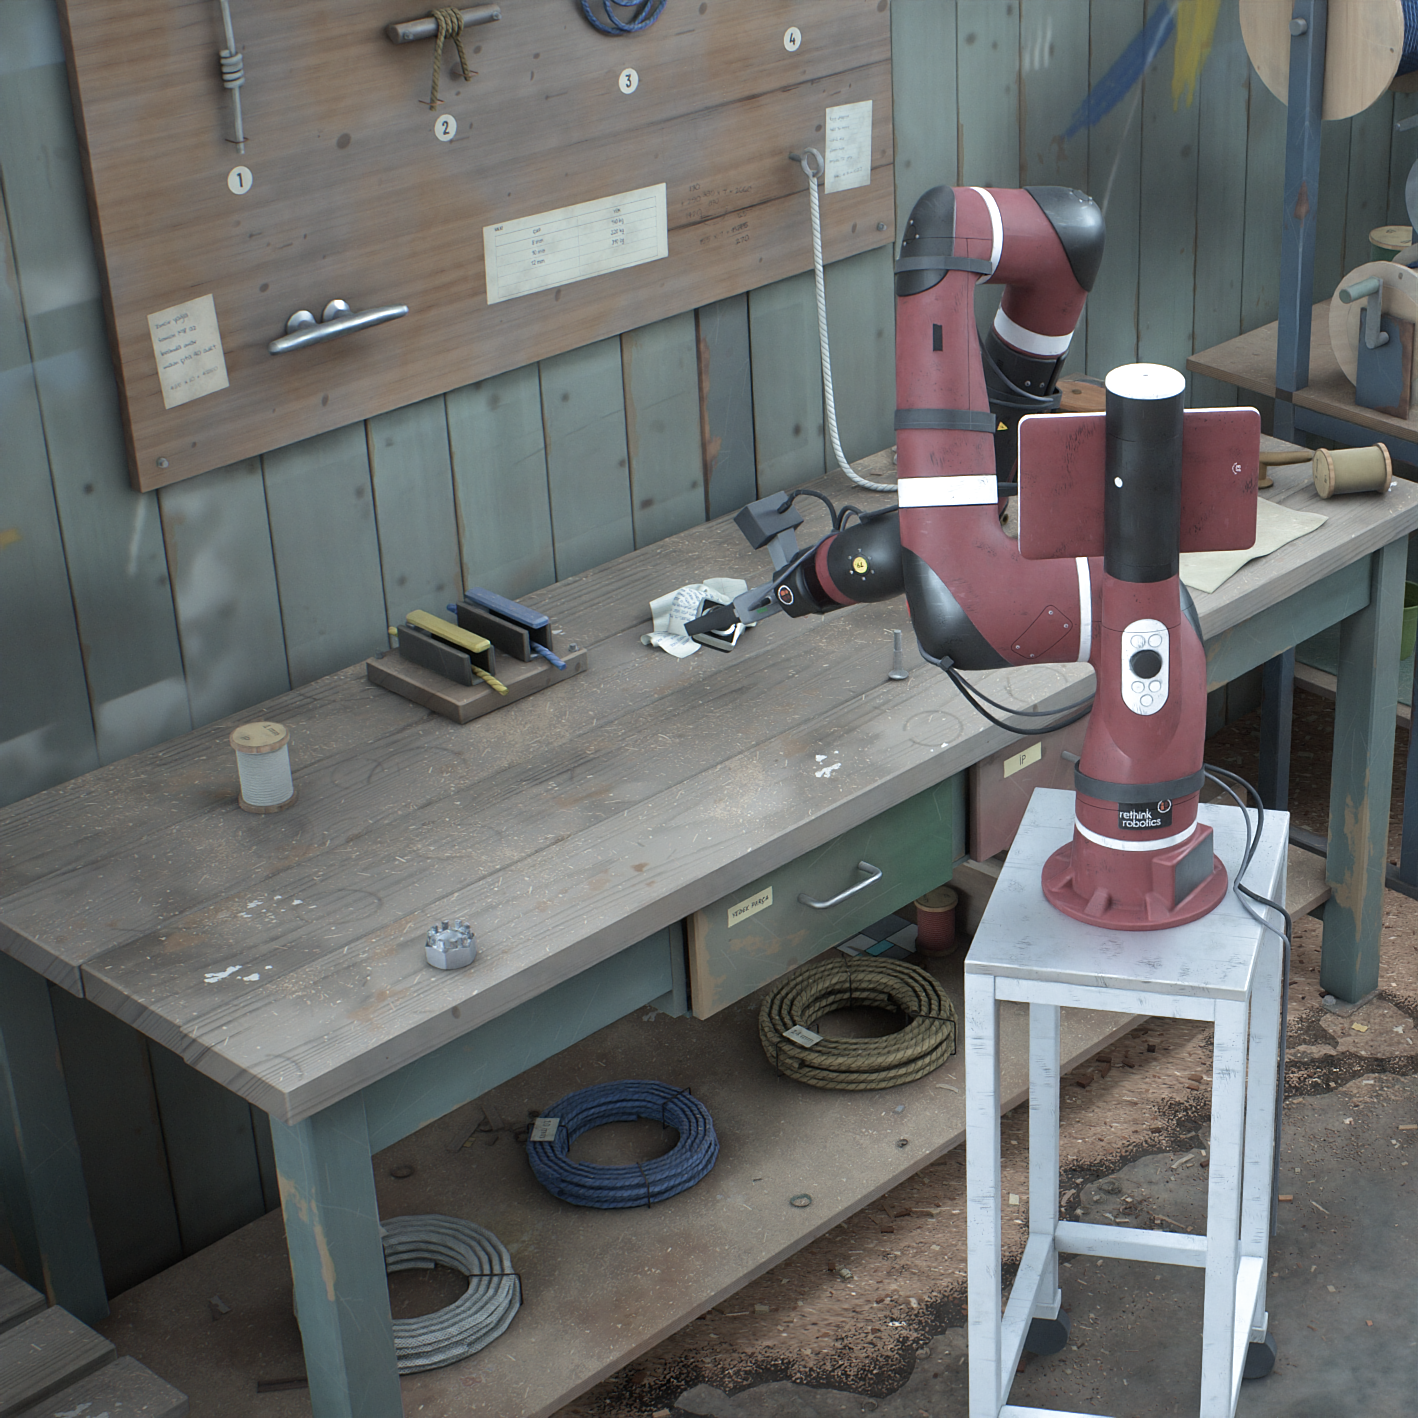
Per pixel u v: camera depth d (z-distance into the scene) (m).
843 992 4.221
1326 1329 3.961
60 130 3.177
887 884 3.582
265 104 3.347
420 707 3.589
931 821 3.612
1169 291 4.869
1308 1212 4.186
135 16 3.182
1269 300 5.109
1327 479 4.229
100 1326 3.561
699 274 3.974
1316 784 5.252
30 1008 3.344
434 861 3.273
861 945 4.383
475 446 3.782
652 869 3.277
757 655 3.756
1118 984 3.162
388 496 3.695
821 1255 4.041
